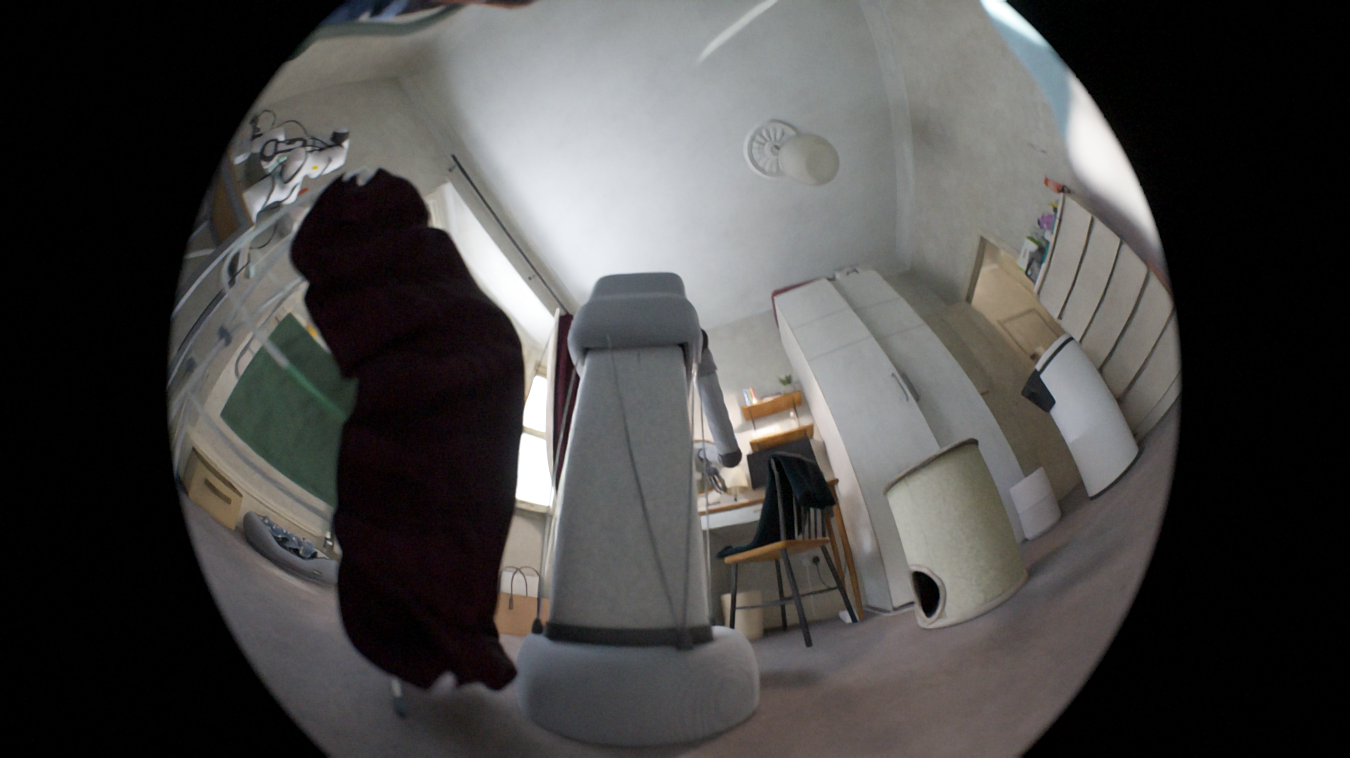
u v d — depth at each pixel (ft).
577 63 4.228
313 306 0.568
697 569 1.639
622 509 1.840
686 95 5.223
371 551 0.569
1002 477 2.796
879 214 7.554
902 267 8.873
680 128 5.958
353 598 0.425
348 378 0.732
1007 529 1.294
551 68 4.201
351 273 0.702
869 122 5.207
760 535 3.584
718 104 5.415
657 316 2.922
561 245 8.405
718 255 9.061
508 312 8.767
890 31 2.392
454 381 1.123
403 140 3.552
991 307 7.261
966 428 3.621
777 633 3.766
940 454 1.993
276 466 0.667
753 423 7.662
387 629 0.476
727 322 10.800
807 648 2.357
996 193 3.182
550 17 2.926
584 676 0.991
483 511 1.089
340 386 1.353
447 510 1.004
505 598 3.778
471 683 0.467
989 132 2.274
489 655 0.592
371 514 0.744
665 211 7.858
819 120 5.491
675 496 1.932
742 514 4.768
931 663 0.817
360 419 0.742
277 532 1.002
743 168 6.851
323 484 1.036
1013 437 3.721
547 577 5.910
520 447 1.516
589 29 3.464
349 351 0.712
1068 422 1.508
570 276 9.307
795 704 1.034
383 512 0.803
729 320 10.787
